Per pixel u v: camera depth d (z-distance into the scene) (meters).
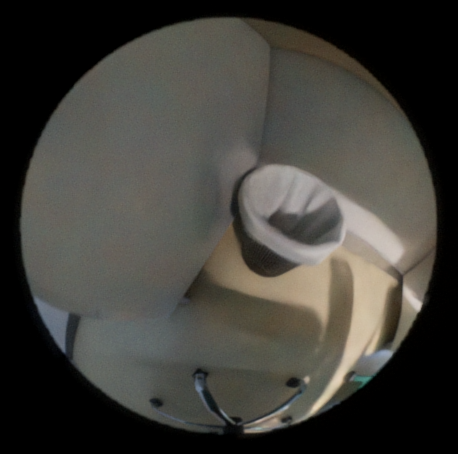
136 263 0.134
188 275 0.306
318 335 0.295
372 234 0.363
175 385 0.177
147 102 0.060
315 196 0.330
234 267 0.478
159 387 0.148
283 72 0.161
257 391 0.173
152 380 0.166
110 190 0.076
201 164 0.179
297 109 0.252
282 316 0.366
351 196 0.349
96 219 0.071
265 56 0.106
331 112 0.194
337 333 0.276
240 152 0.282
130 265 0.125
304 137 0.316
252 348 0.302
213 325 0.355
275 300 0.403
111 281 0.099
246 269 0.474
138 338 0.283
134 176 0.094
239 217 0.613
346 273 0.431
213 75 0.087
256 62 0.112
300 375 0.194
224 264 0.485
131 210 0.106
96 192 0.064
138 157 0.088
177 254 0.223
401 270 0.248
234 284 0.441
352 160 0.261
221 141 0.194
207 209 0.261
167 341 0.302
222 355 0.287
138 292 0.149
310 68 0.102
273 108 0.289
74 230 0.050
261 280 0.448
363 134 0.168
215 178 0.236
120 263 0.109
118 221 0.095
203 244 0.317
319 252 0.188
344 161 0.285
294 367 0.228
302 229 0.441
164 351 0.274
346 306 0.340
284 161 0.427
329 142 0.275
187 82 0.073
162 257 0.184
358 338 0.212
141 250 0.137
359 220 0.382
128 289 0.128
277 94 0.240
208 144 0.169
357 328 0.251
